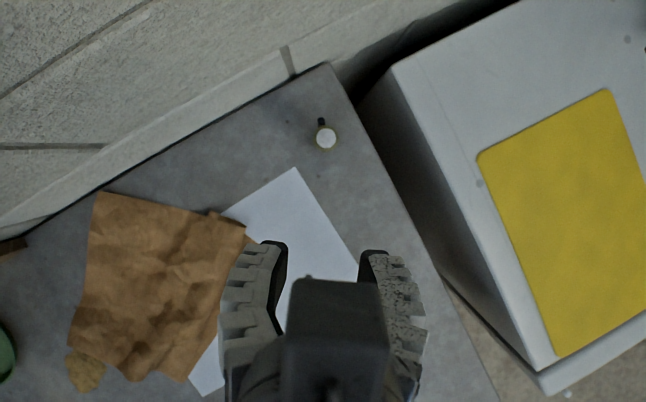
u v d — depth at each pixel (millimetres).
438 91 542
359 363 82
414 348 134
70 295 546
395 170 948
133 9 190
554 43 539
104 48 201
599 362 597
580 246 568
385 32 553
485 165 551
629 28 539
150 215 528
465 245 646
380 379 84
